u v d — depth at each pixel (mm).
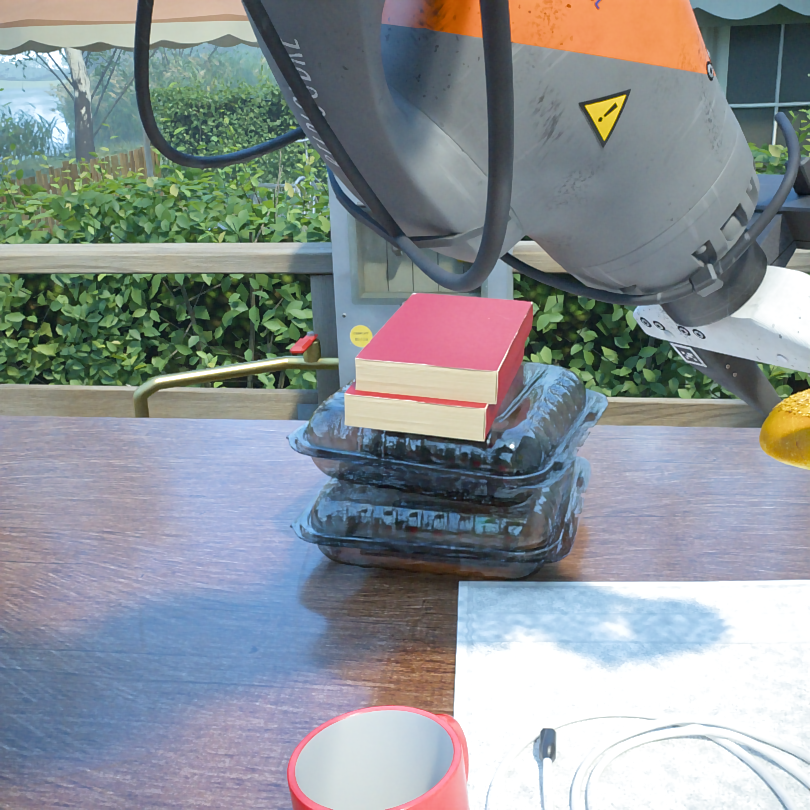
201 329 3417
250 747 621
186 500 974
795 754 588
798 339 465
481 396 748
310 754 481
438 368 749
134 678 695
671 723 612
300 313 3242
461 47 378
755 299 485
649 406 1567
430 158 387
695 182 427
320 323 1581
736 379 580
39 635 752
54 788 592
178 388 1698
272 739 628
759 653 690
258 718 648
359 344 1434
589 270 462
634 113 397
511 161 198
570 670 679
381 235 418
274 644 729
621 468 1012
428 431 758
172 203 3243
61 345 3671
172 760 612
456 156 391
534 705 644
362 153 379
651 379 3147
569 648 704
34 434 1164
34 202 3568
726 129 434
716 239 444
